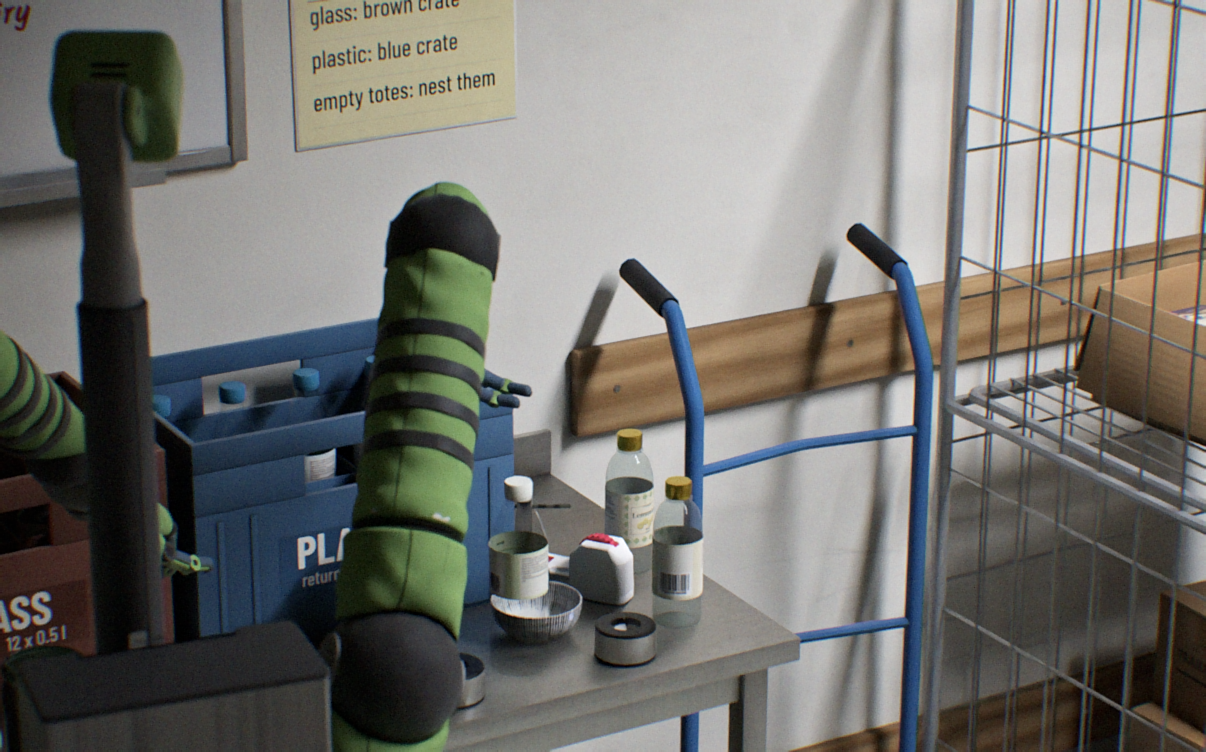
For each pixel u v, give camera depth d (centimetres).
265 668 208.9
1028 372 384.5
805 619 414.5
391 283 254.1
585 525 364.7
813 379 399.4
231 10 339.4
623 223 378.4
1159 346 379.3
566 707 319.4
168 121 212.2
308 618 329.6
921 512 388.9
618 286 380.9
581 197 373.9
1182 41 418.0
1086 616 442.9
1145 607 448.8
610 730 327.4
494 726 315.2
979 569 401.1
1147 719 423.0
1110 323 368.2
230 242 350.3
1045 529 433.1
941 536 406.6
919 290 404.4
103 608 219.2
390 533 240.8
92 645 316.8
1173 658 421.3
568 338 379.4
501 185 367.2
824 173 392.5
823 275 397.6
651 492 347.8
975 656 405.7
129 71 211.0
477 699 316.4
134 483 215.5
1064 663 443.5
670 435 392.5
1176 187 425.9
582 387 380.3
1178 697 421.8
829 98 389.2
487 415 333.7
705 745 412.0
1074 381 411.9
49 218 337.5
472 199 266.3
